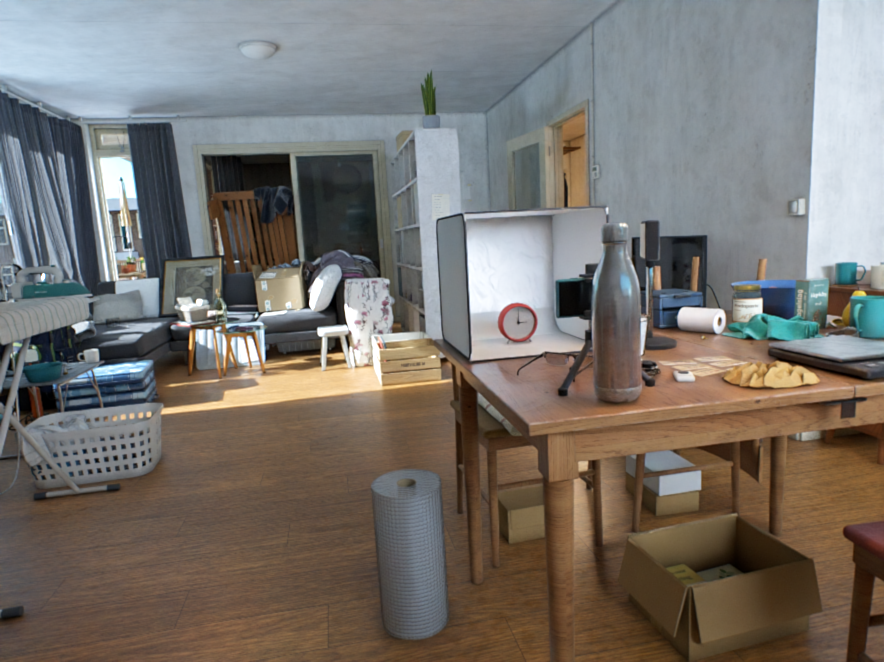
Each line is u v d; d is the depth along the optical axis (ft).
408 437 10.304
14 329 5.984
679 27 11.267
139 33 13.769
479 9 13.452
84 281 21.036
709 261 10.960
